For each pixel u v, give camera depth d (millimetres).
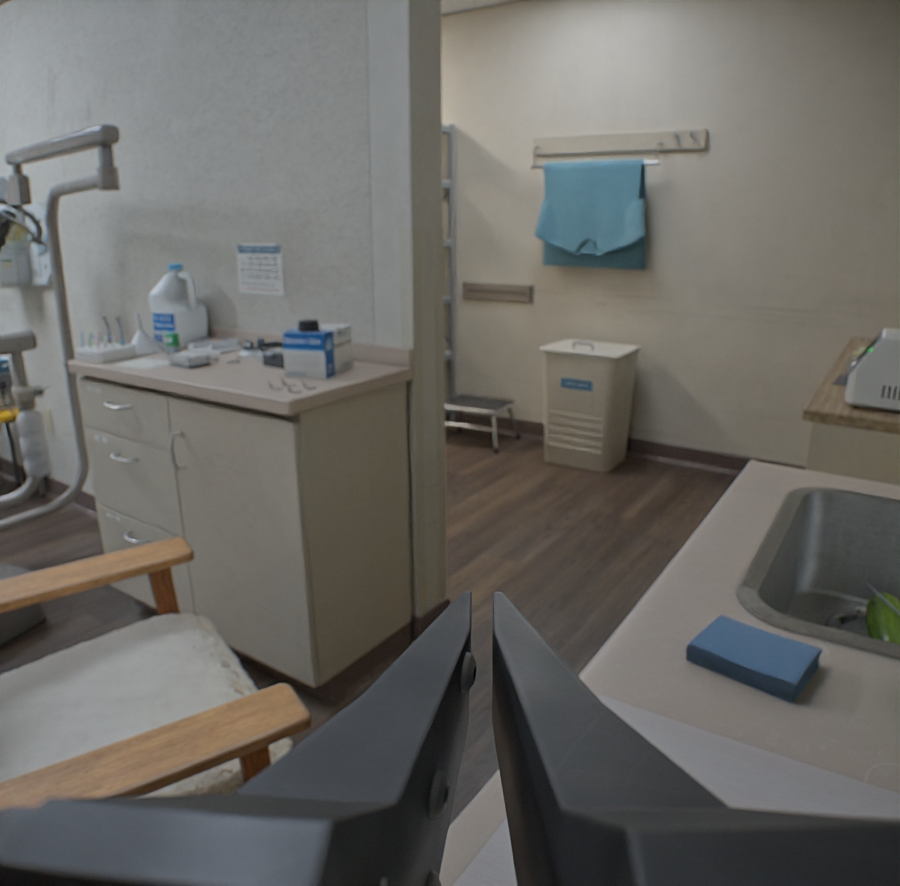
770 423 3430
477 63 3815
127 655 1327
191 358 1874
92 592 2415
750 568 714
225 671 1287
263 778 70
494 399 4148
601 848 53
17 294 3045
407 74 1669
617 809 64
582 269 3787
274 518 1676
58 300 2450
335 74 1787
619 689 534
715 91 3181
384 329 1904
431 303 1901
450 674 93
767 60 3021
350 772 72
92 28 2308
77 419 2583
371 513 1839
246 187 2066
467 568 2613
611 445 3570
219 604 1908
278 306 2110
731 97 3150
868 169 2912
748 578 693
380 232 1832
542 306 3976
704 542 785
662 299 3584
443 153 4080
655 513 3095
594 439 3575
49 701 1218
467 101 3909
